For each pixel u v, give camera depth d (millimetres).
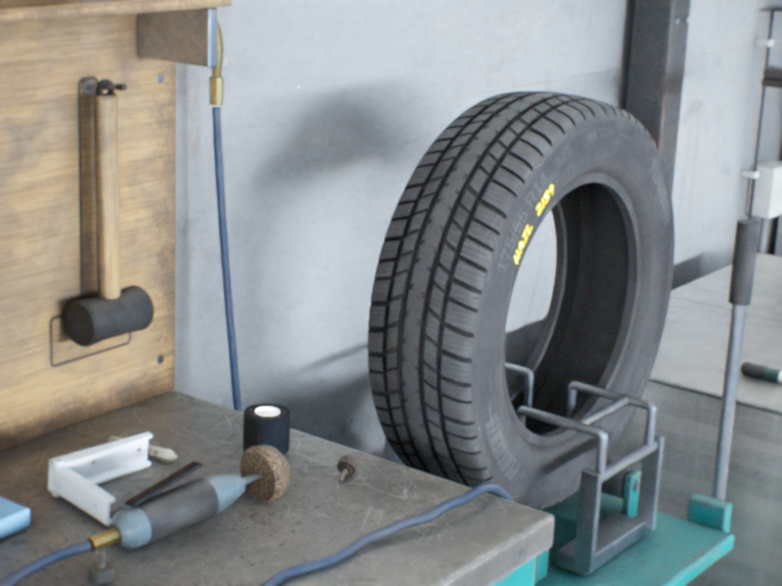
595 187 2314
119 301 1843
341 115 2251
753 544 2471
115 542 1550
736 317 2188
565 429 2149
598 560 2087
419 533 1636
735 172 3463
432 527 1652
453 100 2481
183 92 1974
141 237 1922
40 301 1807
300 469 1790
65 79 1770
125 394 1956
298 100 2164
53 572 1514
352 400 2421
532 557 1674
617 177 2106
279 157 2155
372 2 2256
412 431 1965
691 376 2532
